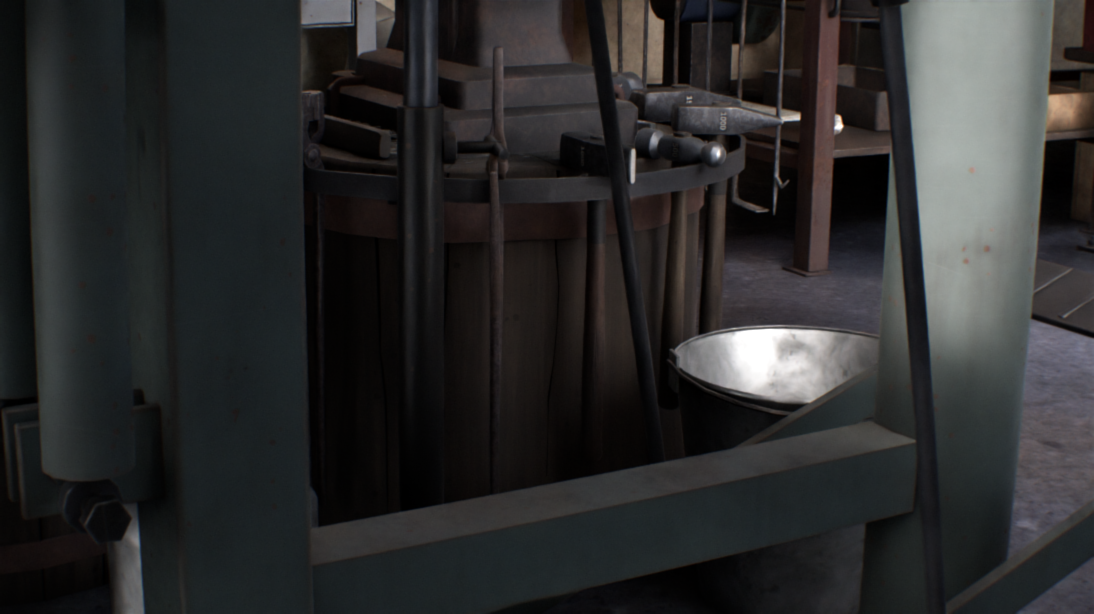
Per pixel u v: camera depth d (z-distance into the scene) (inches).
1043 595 74.15
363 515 77.37
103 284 36.02
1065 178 179.14
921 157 52.46
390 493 76.71
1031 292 54.01
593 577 48.62
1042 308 62.63
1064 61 222.44
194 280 39.85
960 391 53.50
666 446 80.39
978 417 53.74
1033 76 51.48
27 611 70.89
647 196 75.99
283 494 42.31
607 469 78.10
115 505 36.86
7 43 40.29
